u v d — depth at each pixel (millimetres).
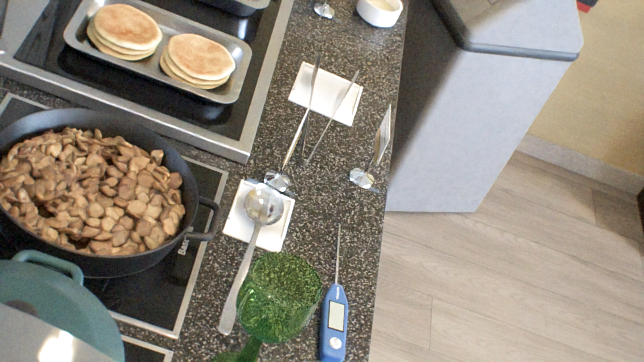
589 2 2969
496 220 3172
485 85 2735
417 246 2951
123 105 1486
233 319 1298
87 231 1276
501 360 2741
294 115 1653
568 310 2986
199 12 1721
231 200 1457
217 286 1331
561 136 3457
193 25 1643
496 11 2578
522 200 3296
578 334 2926
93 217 1302
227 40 1651
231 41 1652
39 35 1528
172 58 1554
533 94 2825
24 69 1466
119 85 1511
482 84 2729
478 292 2903
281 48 1777
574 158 3486
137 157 1403
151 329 1240
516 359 2764
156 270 1308
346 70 1800
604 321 3008
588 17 3178
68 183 1327
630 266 3247
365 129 1694
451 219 3096
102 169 1362
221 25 1717
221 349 1260
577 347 2886
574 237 3252
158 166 1408
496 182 3316
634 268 3247
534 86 2802
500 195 3273
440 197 3026
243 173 1507
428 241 2985
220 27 1712
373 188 1591
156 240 1311
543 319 2919
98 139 1408
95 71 1515
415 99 2787
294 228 1462
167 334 1243
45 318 1025
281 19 1801
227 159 1517
